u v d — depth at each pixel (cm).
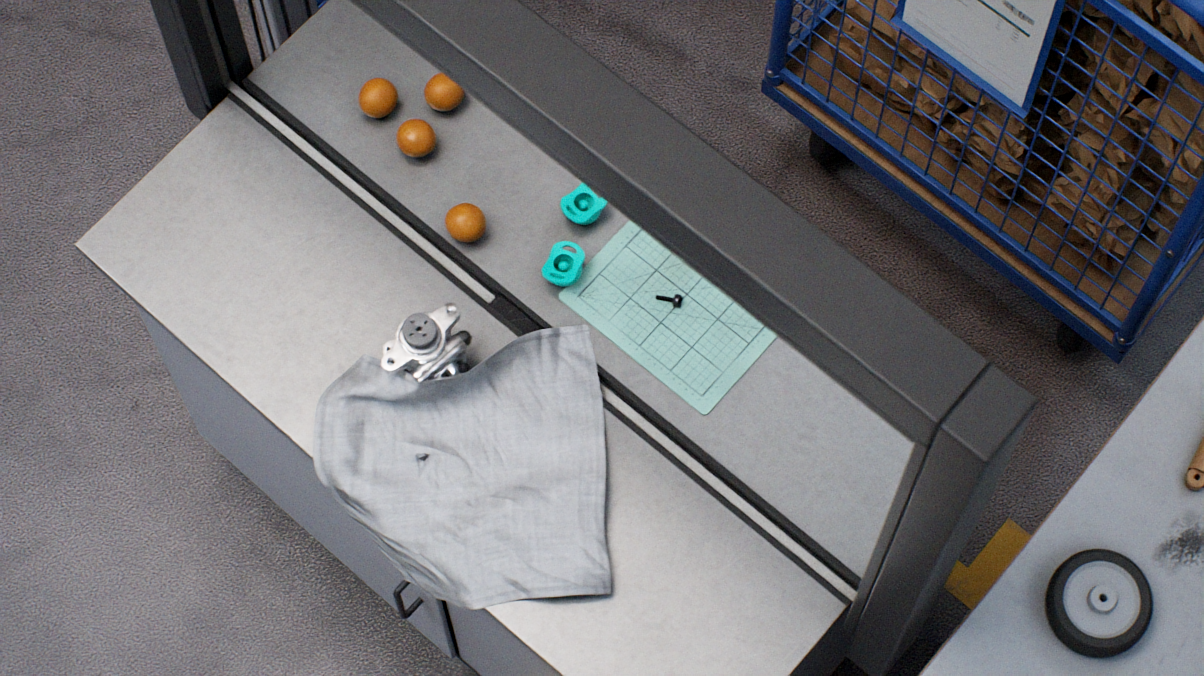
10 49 368.8
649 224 194.5
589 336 258.4
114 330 346.8
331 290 261.3
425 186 266.9
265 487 318.1
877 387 184.5
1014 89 283.1
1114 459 240.9
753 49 366.8
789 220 188.8
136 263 263.1
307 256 263.2
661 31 368.4
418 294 261.0
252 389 256.2
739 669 241.9
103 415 340.9
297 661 324.4
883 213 354.0
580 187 262.9
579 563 243.1
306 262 262.9
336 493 253.1
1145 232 321.7
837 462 251.8
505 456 252.4
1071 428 338.4
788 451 252.4
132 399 341.9
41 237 353.8
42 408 341.4
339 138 269.8
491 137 269.6
